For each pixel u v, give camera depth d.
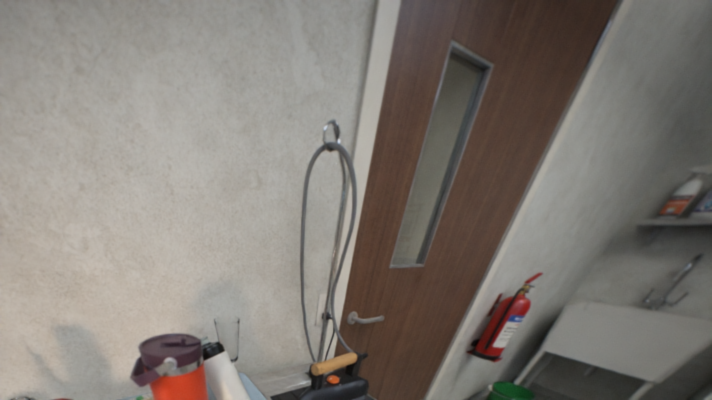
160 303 0.637
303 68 0.526
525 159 0.975
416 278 1.045
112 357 0.651
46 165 0.435
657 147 1.424
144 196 0.516
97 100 0.424
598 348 1.691
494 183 0.965
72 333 0.583
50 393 0.628
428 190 2.497
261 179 0.597
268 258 0.706
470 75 2.082
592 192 1.350
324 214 0.715
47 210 0.463
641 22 0.888
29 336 0.548
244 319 0.773
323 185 0.671
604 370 2.043
